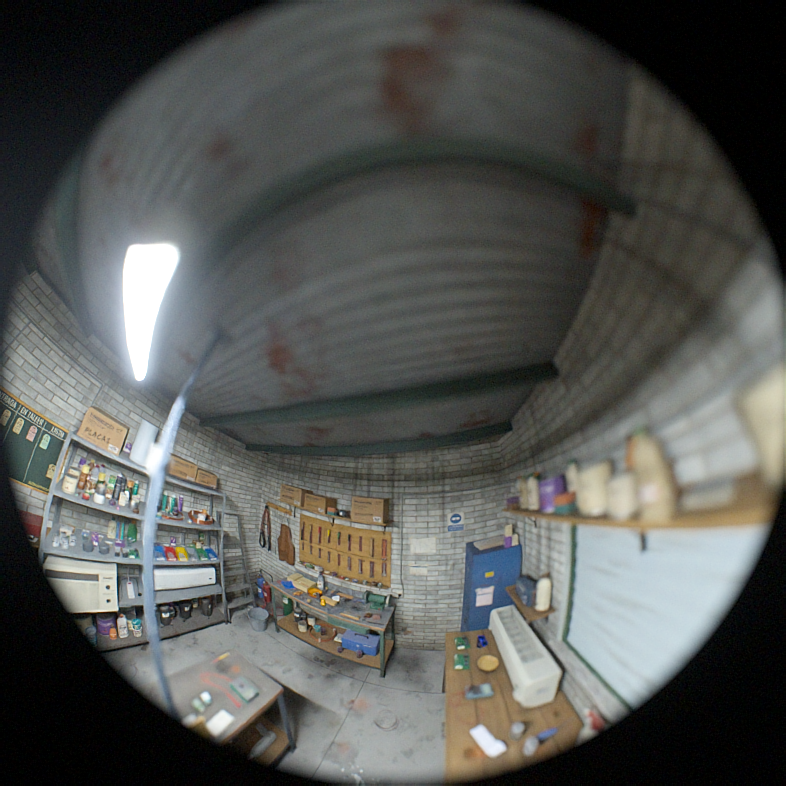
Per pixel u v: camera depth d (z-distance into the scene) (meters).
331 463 2.216
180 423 0.966
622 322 0.250
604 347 0.373
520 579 0.536
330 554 1.441
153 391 0.627
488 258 0.394
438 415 1.273
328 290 0.473
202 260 0.186
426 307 0.554
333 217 0.296
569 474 0.510
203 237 0.185
